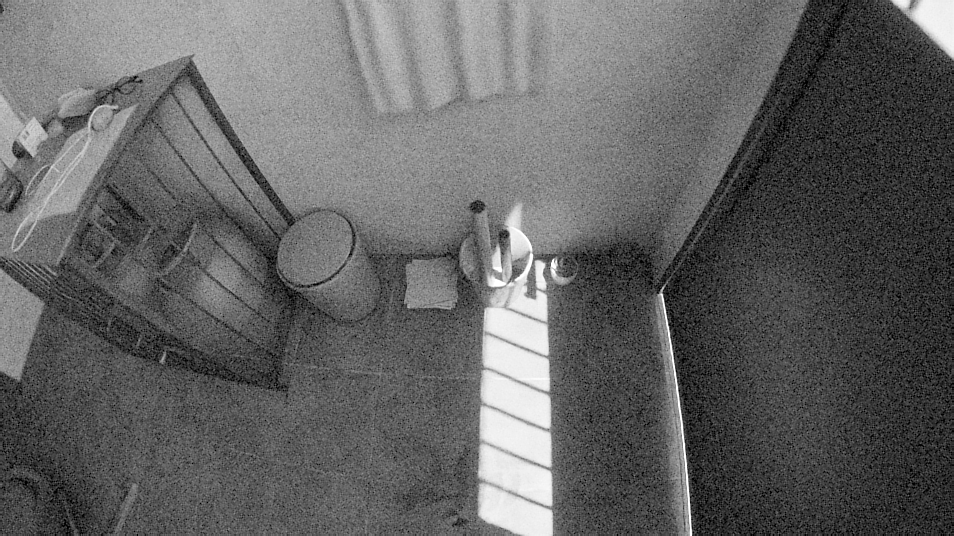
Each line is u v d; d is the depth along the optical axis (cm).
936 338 24.8
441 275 116.9
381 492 84.3
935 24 99.6
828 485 37.0
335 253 91.6
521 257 111.6
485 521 81.3
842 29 37.2
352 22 51.5
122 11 45.5
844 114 39.9
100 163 41.1
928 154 26.5
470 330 110.8
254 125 77.1
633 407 97.6
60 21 39.7
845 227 41.3
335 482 84.7
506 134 83.0
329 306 98.3
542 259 124.0
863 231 37.8
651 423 94.8
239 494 78.8
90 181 39.0
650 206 104.0
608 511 82.2
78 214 35.2
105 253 70.3
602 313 113.5
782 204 56.3
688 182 93.1
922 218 27.9
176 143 78.7
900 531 21.7
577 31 62.4
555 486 86.4
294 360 103.6
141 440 81.4
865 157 36.8
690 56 65.1
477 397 99.8
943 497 17.8
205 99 66.5
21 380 78.0
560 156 88.6
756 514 52.4
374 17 50.6
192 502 74.1
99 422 80.7
